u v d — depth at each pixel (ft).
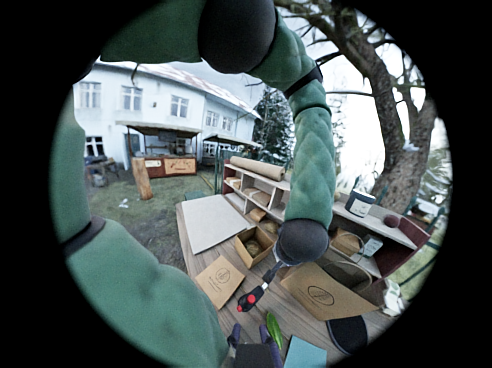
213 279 0.781
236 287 0.744
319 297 0.450
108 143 6.692
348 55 1.442
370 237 0.629
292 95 0.479
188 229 1.406
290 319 0.466
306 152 0.386
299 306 0.577
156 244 2.761
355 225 0.907
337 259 0.611
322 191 0.311
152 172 8.491
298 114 0.461
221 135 12.229
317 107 0.372
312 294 0.505
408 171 1.336
